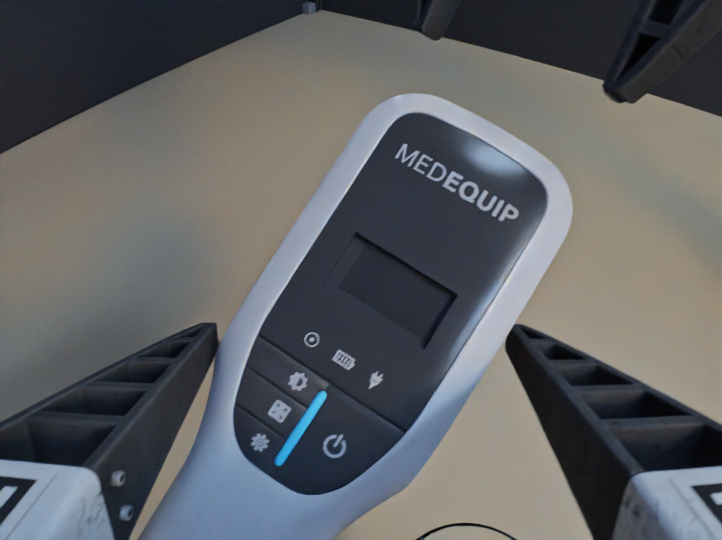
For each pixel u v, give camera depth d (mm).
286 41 835
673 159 580
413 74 737
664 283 431
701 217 499
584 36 718
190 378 127
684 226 488
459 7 804
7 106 575
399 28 882
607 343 384
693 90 670
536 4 732
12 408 340
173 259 452
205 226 485
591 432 92
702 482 73
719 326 395
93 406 109
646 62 100
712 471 76
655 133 624
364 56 786
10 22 536
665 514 68
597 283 431
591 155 581
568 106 671
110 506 83
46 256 455
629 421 93
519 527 287
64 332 391
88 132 621
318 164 562
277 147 588
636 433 92
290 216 496
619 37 690
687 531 64
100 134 617
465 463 317
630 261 451
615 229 484
